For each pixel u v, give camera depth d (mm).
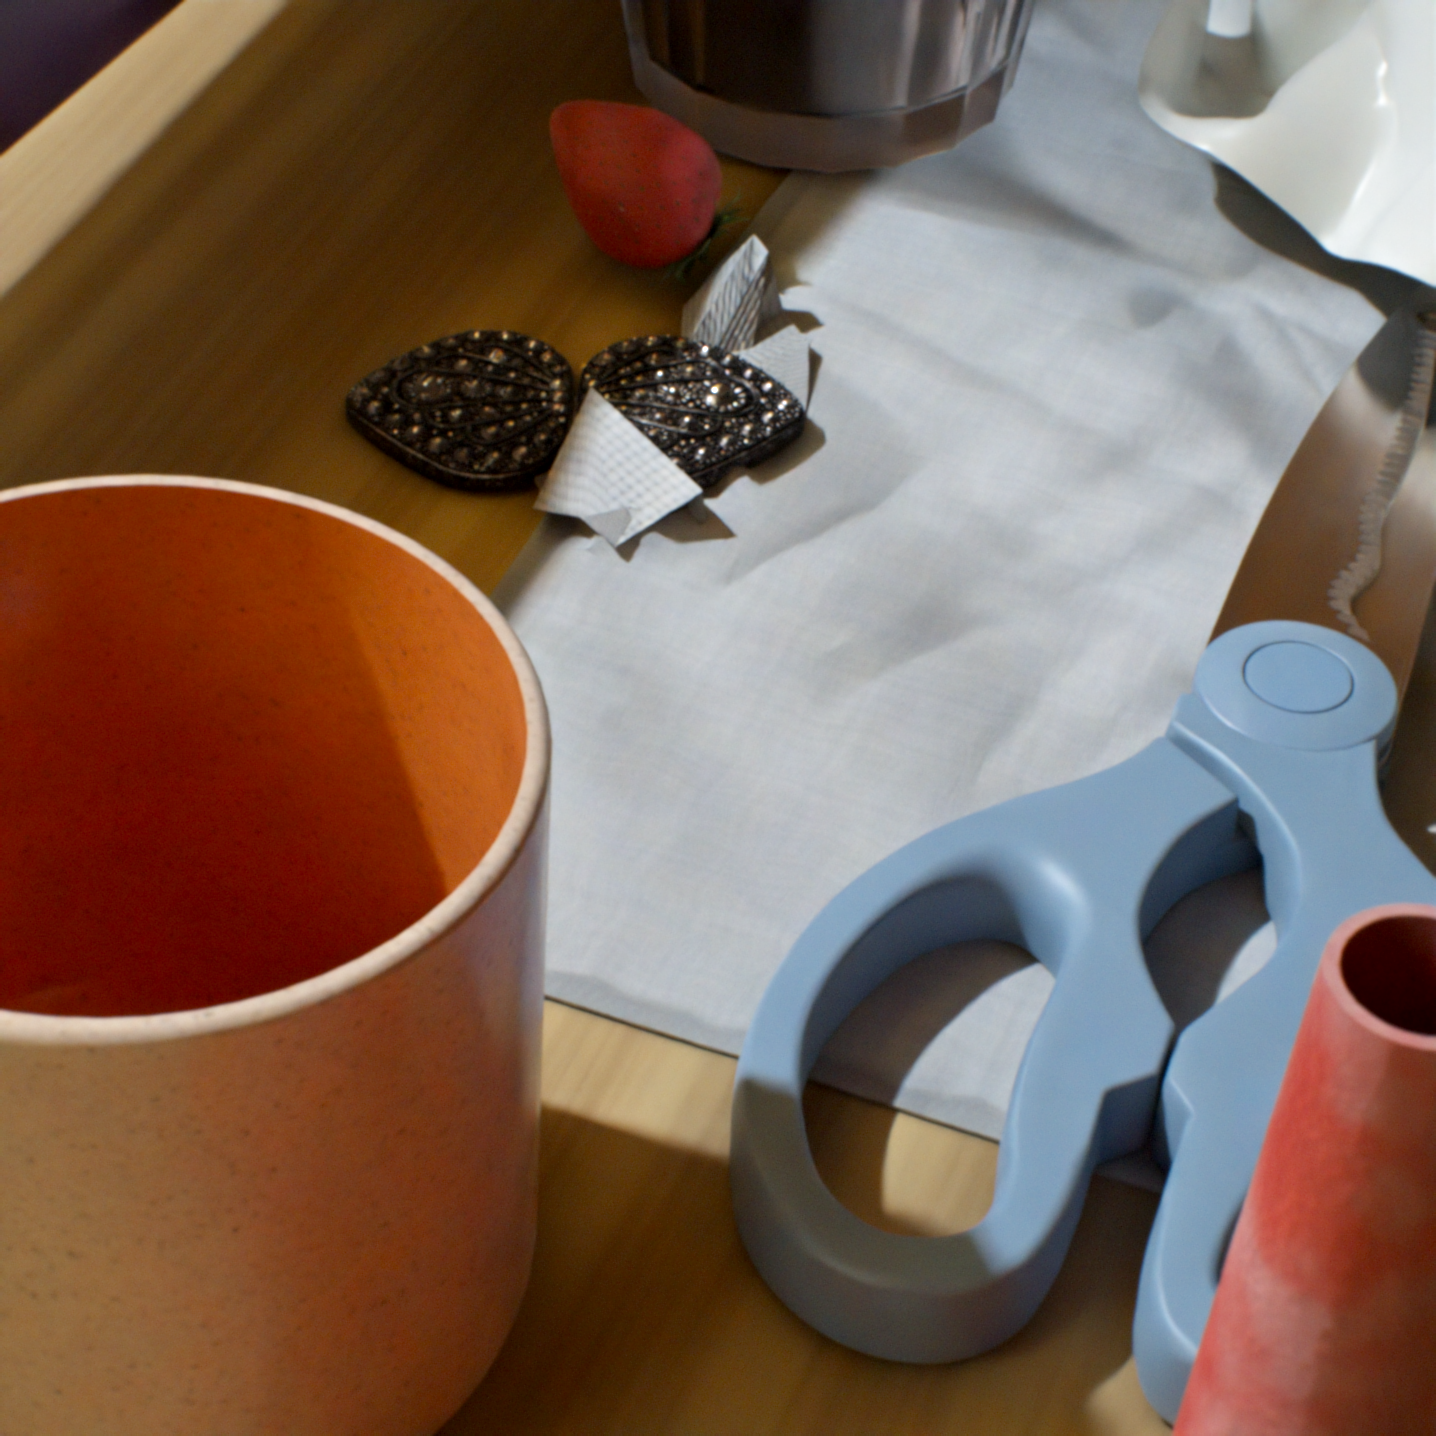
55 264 547
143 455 515
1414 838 468
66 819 410
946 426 527
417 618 380
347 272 550
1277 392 537
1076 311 550
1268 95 586
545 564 499
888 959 441
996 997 444
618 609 492
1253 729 463
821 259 556
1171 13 567
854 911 434
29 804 407
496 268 552
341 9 604
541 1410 396
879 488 516
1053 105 592
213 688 400
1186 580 504
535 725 356
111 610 392
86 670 397
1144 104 562
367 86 588
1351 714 465
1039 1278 401
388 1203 352
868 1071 434
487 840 388
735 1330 405
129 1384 354
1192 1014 443
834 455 521
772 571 500
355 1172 346
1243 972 449
